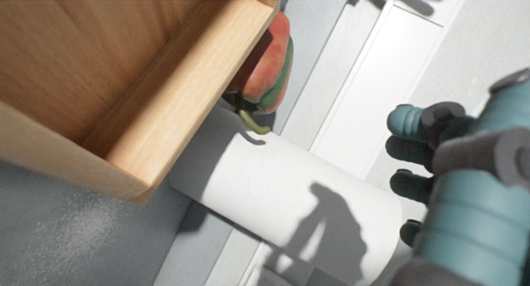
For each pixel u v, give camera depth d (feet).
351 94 1.218
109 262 0.853
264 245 1.341
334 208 0.876
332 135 1.244
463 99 1.245
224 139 0.926
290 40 0.823
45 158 0.230
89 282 0.794
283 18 0.753
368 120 1.216
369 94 1.207
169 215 1.176
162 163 0.457
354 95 1.216
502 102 0.225
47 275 0.598
